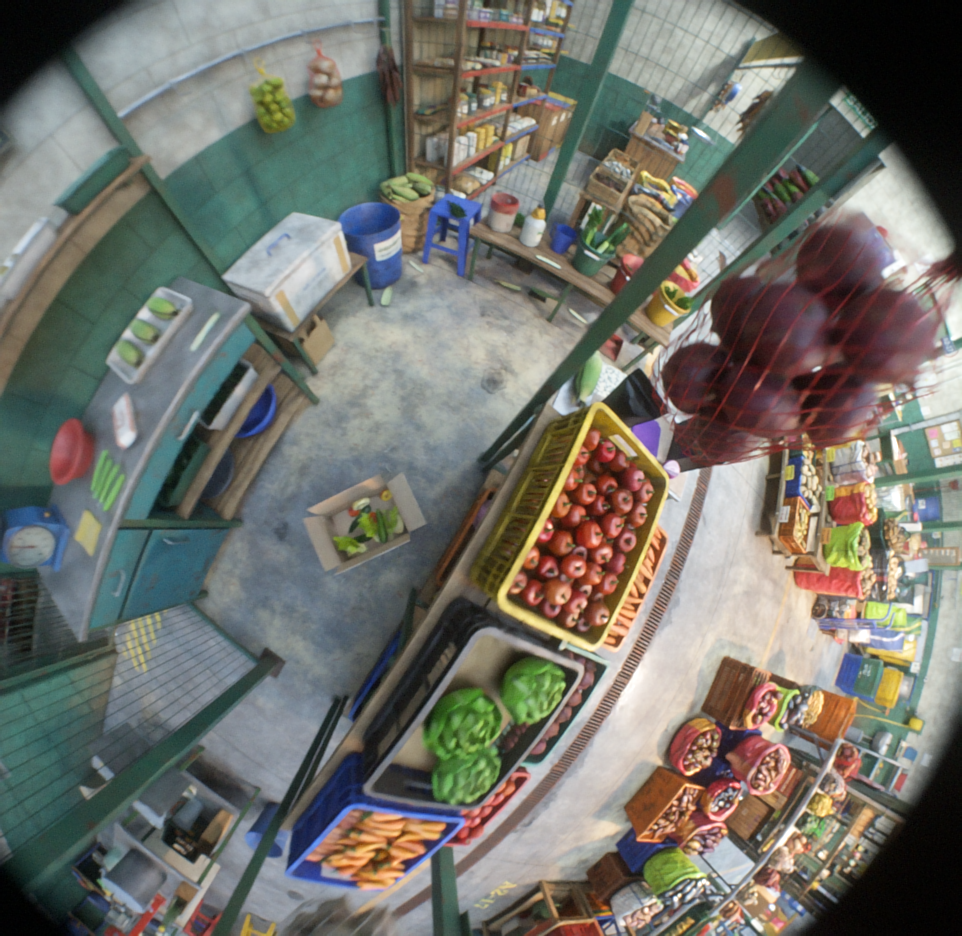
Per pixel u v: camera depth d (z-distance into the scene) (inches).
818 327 2.96
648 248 49.55
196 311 30.17
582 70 47.90
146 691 51.13
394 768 21.07
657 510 24.17
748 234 93.92
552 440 26.43
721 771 41.05
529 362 67.26
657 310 49.11
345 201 52.37
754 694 42.52
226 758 50.12
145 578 34.88
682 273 51.28
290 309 44.83
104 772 14.85
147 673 52.07
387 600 58.57
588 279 53.33
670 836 38.39
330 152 38.13
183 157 18.93
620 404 29.27
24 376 16.67
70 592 23.83
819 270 2.39
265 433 56.85
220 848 27.61
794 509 52.64
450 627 23.54
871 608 51.69
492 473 56.26
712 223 6.99
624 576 23.92
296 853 16.46
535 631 28.05
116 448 27.13
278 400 57.95
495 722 20.42
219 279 40.49
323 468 61.83
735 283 5.11
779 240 22.76
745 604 60.70
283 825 20.49
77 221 10.75
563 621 23.06
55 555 23.64
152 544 34.37
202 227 30.39
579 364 21.88
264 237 39.42
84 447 24.86
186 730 26.37
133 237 21.64
